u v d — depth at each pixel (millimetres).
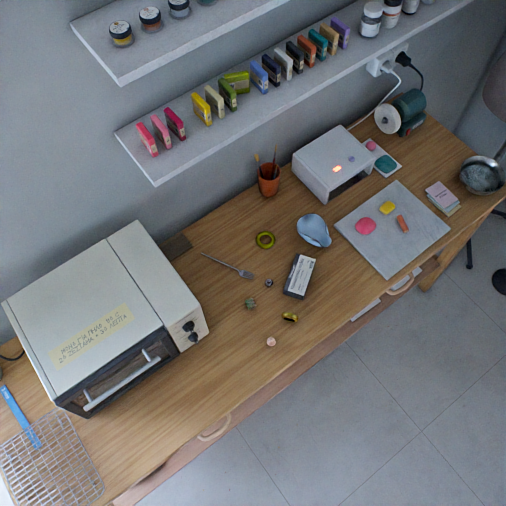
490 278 2219
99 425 1201
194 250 1420
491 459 1868
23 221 1054
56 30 782
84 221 1184
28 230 1085
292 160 1490
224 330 1306
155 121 963
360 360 2061
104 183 1128
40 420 1210
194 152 993
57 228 1141
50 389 1017
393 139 1592
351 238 1412
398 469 1862
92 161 1052
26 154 928
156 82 999
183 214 1445
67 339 1066
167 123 1010
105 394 1022
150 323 1078
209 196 1461
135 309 1095
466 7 1583
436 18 1173
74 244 1226
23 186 982
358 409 1969
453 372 2027
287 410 1975
